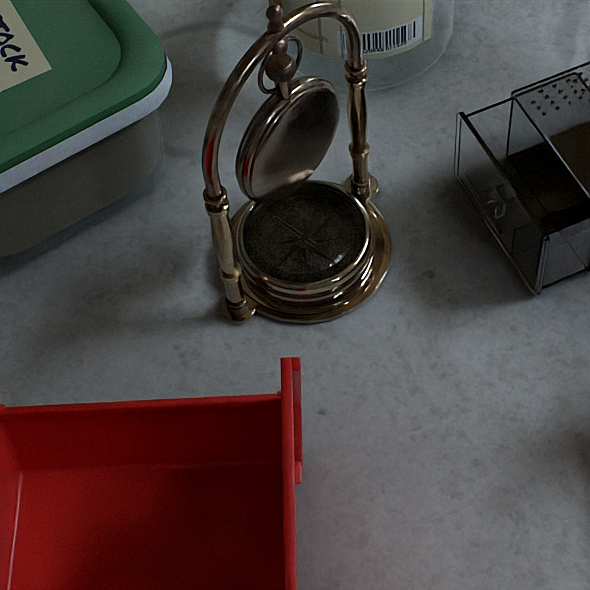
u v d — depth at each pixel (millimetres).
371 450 441
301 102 424
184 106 544
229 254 444
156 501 430
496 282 477
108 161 482
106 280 493
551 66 540
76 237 506
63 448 434
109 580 415
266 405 419
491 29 556
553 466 431
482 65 543
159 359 469
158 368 467
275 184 439
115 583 414
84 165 475
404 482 432
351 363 462
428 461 436
